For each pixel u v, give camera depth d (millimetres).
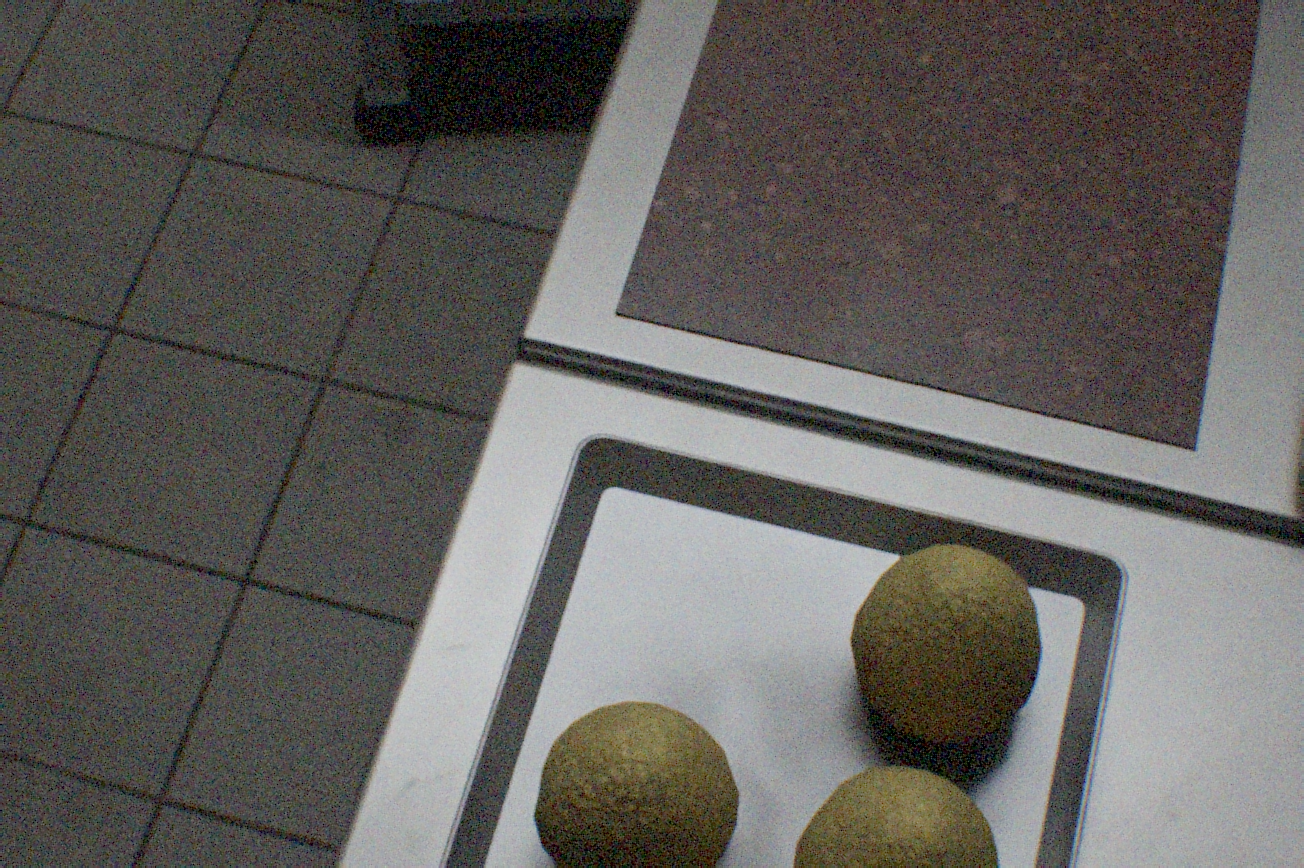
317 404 1946
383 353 1972
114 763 1772
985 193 953
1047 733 827
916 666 778
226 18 2168
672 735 741
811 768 819
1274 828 809
